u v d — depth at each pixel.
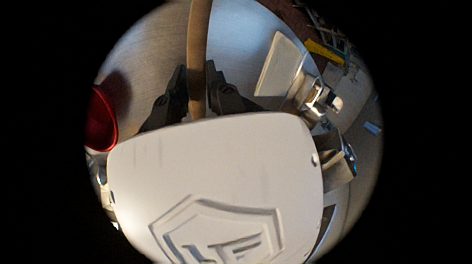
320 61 1.506
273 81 0.261
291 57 0.199
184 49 0.097
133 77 0.071
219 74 0.065
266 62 0.195
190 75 0.063
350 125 1.882
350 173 0.231
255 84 0.247
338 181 0.316
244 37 0.120
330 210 0.206
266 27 0.104
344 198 0.409
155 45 0.059
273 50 0.162
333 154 0.332
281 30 0.113
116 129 0.066
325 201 0.433
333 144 0.459
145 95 0.113
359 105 1.173
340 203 0.374
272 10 0.310
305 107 0.555
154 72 0.096
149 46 0.053
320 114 0.534
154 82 0.109
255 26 0.099
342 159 0.307
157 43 0.058
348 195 0.427
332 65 1.501
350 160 0.252
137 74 0.074
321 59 1.439
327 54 0.648
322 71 2.057
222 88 0.051
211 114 0.254
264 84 0.252
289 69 0.243
